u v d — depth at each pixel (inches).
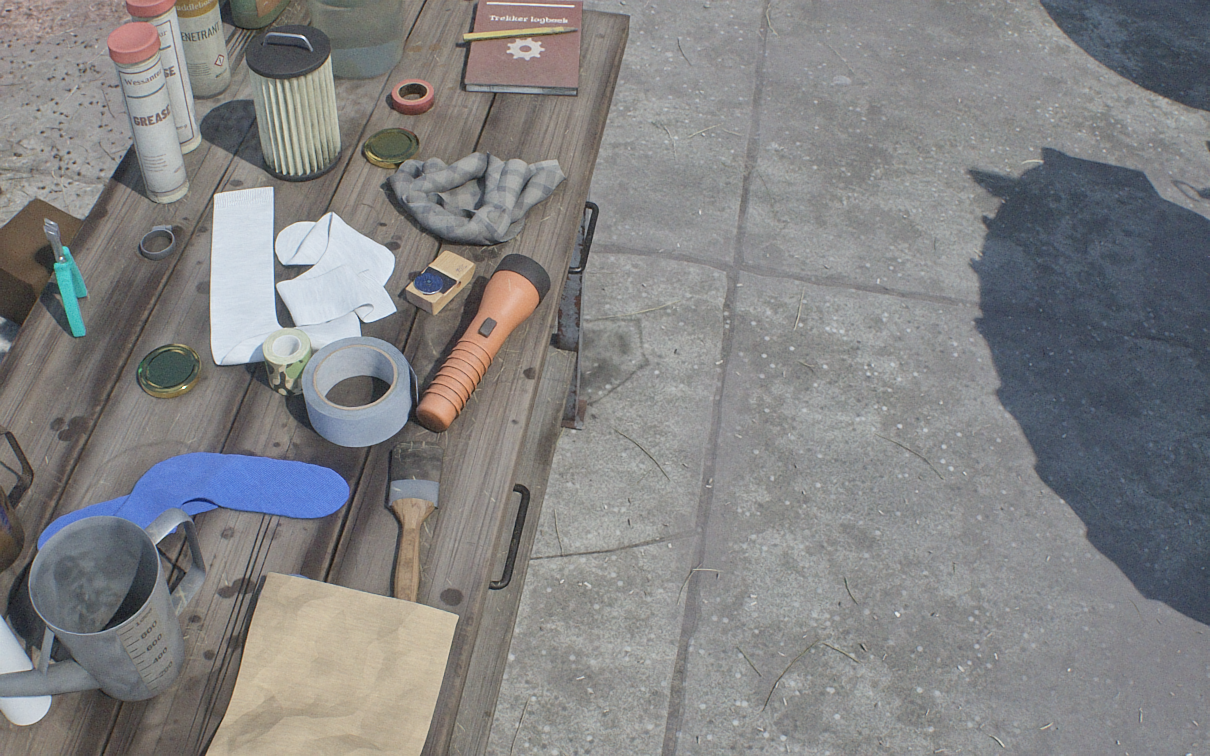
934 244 108.69
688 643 83.34
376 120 63.30
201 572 44.06
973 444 94.75
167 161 57.13
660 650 82.77
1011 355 100.78
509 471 49.87
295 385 51.30
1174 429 96.52
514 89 64.91
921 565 87.67
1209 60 131.43
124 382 51.87
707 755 78.08
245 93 64.55
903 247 108.23
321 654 43.97
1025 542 89.16
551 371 87.22
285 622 44.20
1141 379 99.79
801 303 103.33
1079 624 84.84
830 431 95.00
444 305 55.20
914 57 126.78
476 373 51.27
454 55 67.07
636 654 82.52
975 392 98.08
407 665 44.08
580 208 60.09
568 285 83.52
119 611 44.25
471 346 51.51
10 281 93.19
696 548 88.18
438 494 48.60
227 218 58.18
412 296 54.82
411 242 57.73
